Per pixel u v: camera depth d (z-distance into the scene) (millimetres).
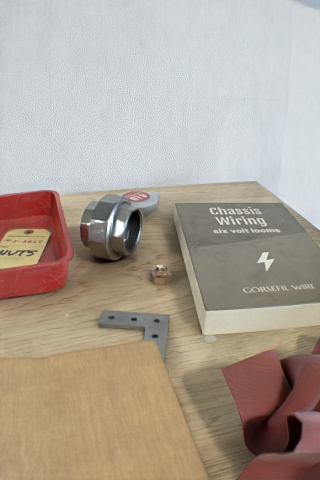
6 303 360
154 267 399
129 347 304
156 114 648
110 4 543
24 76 564
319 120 728
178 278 408
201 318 333
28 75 565
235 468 212
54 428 232
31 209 515
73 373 277
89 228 402
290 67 663
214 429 242
